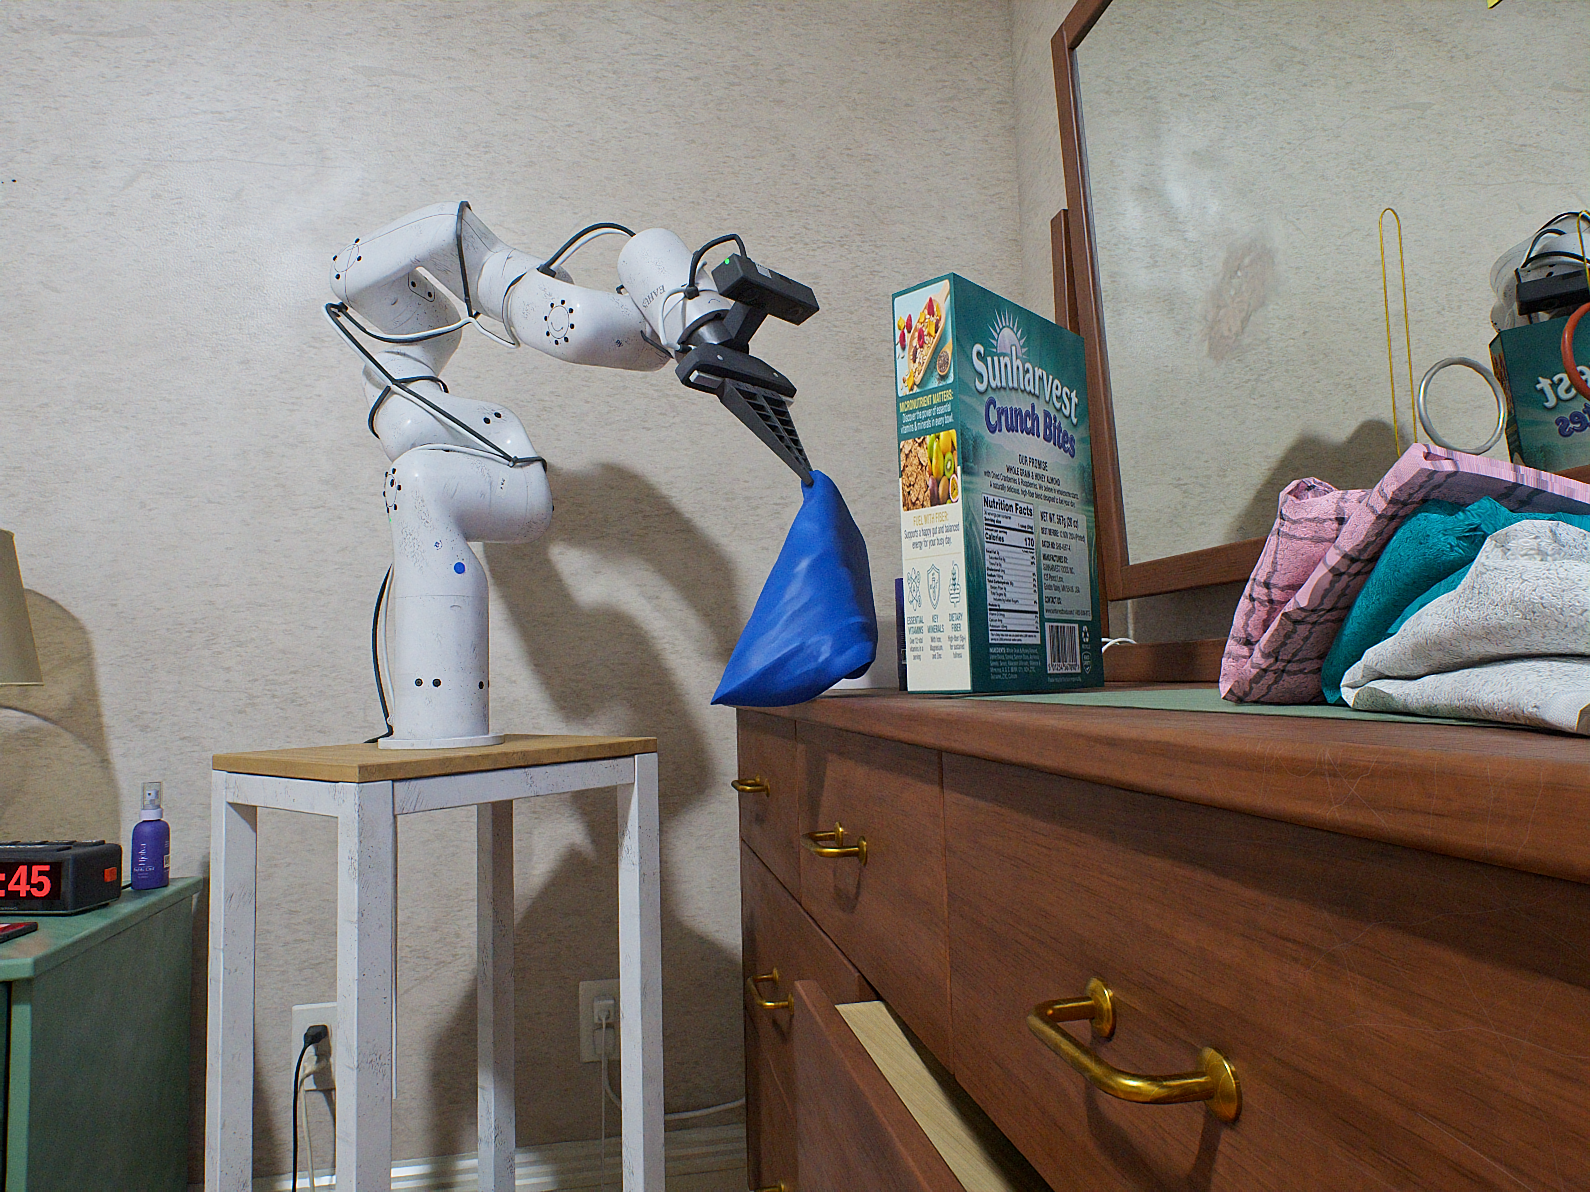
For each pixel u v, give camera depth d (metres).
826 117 1.627
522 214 1.521
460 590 1.034
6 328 1.376
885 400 1.605
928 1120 0.749
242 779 0.974
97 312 1.399
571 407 1.511
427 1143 1.390
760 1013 1.260
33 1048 0.940
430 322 1.206
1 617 1.165
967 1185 0.751
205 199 1.438
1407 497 0.337
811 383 1.585
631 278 0.981
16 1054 0.932
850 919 0.788
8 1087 0.930
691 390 1.548
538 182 1.530
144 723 1.367
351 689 1.420
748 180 1.593
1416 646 0.304
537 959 1.437
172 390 1.409
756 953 1.287
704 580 1.527
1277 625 0.397
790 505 1.562
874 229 1.626
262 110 1.463
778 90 1.615
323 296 1.457
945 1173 0.463
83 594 1.366
